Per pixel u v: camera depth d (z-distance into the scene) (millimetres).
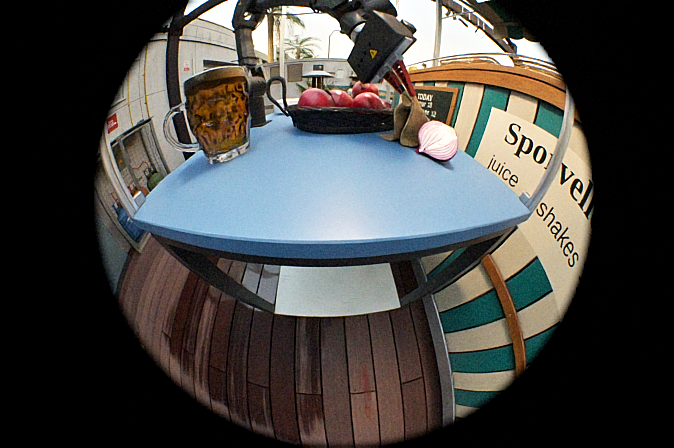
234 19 119
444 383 184
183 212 86
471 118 327
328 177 139
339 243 85
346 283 617
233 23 131
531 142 139
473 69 237
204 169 149
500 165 251
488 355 121
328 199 114
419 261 652
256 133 281
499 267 231
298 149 195
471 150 356
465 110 344
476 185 157
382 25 113
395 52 147
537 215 138
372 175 148
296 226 91
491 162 282
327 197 116
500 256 236
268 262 121
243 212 96
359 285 612
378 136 277
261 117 343
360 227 94
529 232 157
